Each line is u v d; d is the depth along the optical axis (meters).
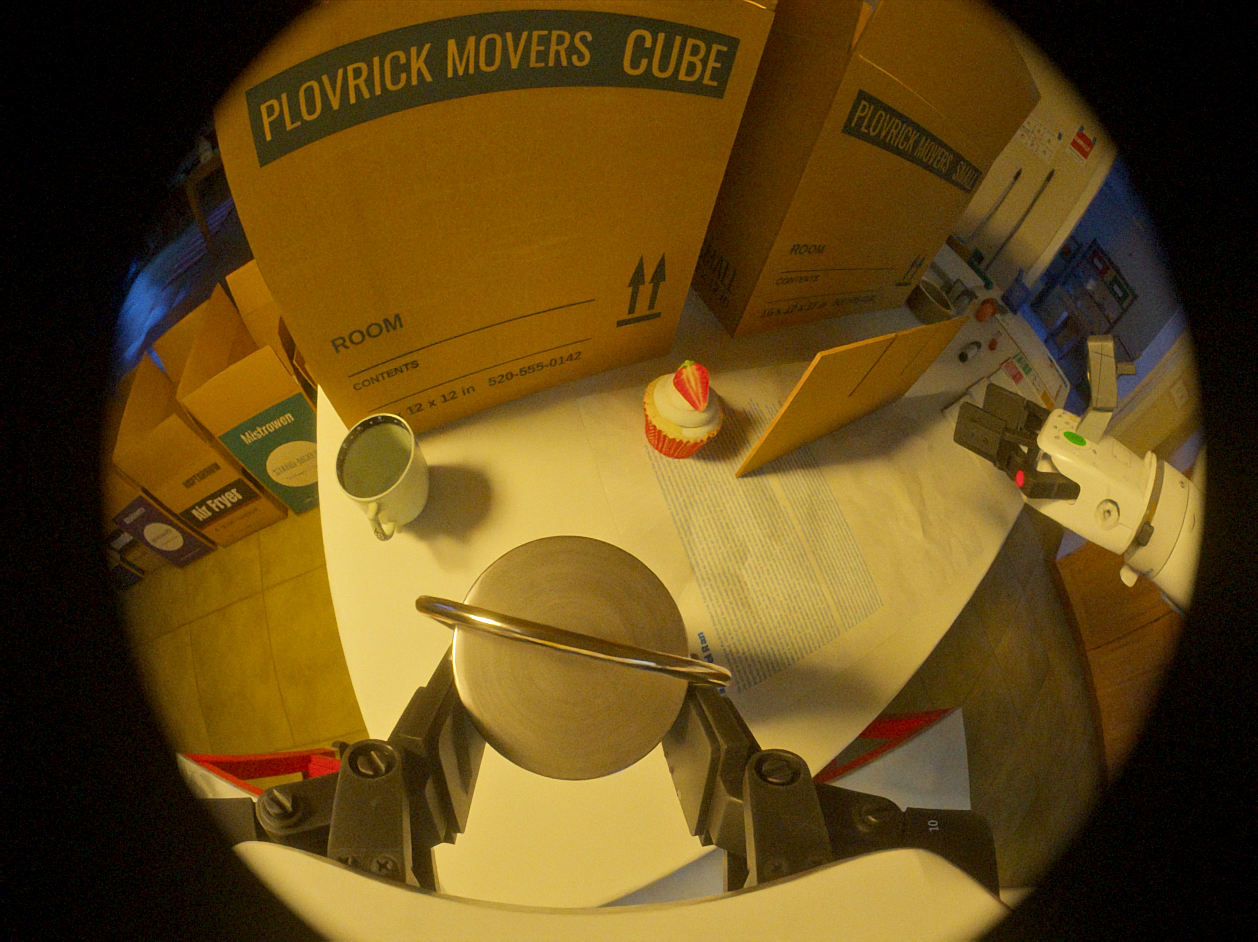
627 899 0.259
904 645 0.301
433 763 0.053
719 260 0.409
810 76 0.209
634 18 0.123
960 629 1.125
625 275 0.290
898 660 0.293
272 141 0.080
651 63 0.152
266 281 0.133
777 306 0.425
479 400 0.322
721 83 0.176
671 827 0.207
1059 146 0.805
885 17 0.131
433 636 0.241
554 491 0.313
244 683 0.599
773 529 0.333
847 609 0.309
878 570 0.332
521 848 0.181
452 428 0.320
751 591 0.303
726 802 0.057
